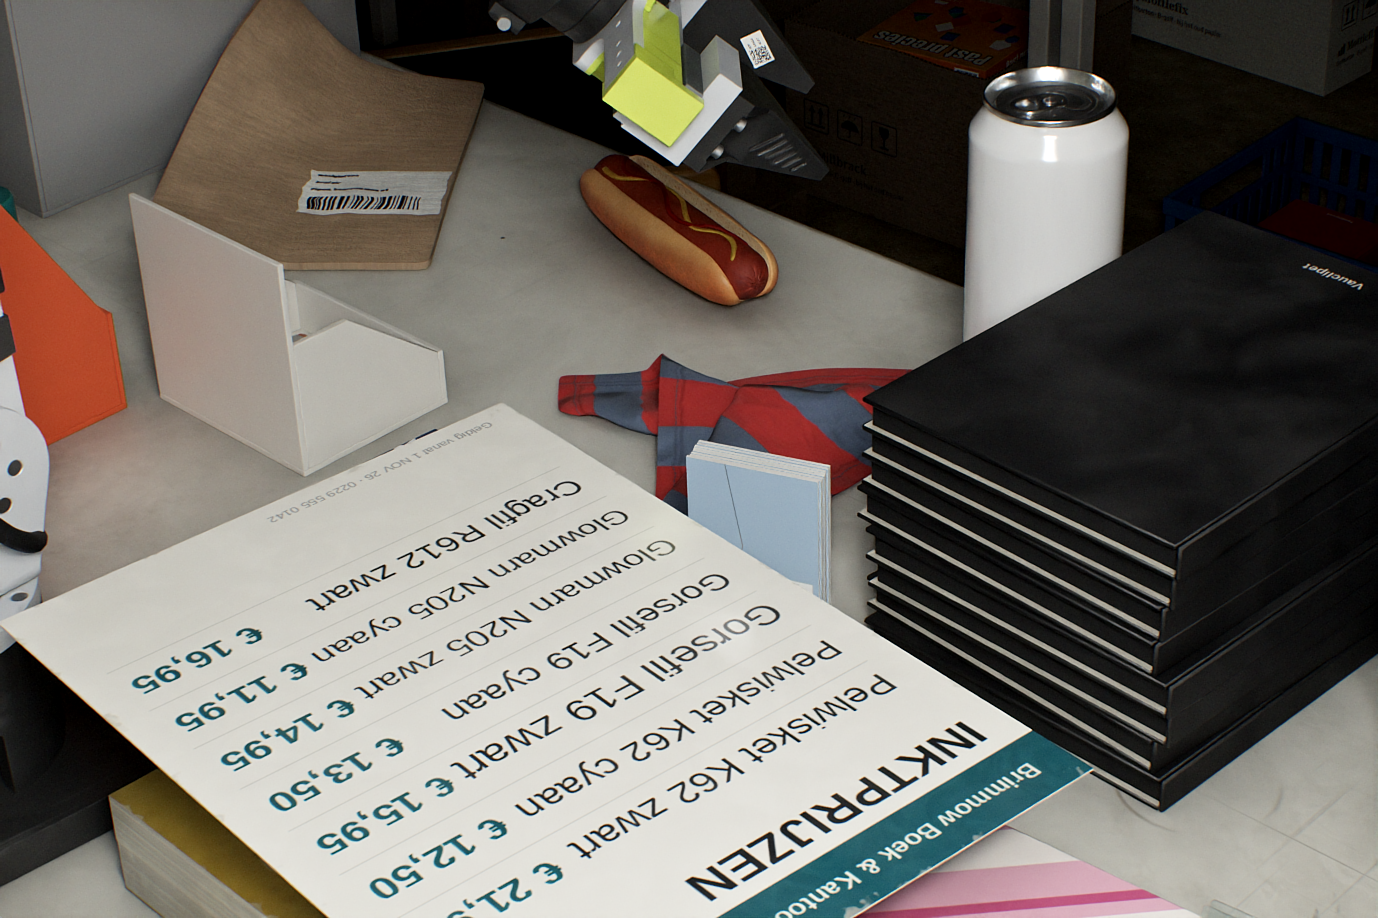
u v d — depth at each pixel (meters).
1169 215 3.306
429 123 1.494
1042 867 0.818
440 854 0.796
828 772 0.823
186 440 1.228
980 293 1.146
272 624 0.898
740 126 1.036
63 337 1.213
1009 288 1.132
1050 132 1.096
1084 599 0.971
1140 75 4.012
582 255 1.367
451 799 0.818
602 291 1.334
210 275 1.183
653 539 0.935
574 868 0.789
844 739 0.837
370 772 0.830
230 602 0.910
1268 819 0.979
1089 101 1.119
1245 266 1.090
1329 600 1.010
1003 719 0.843
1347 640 1.038
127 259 1.380
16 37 1.371
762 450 1.183
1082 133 1.098
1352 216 3.481
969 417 0.999
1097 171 1.103
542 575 0.918
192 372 1.229
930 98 3.492
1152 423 0.991
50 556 1.151
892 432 1.013
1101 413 0.998
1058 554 0.973
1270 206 3.506
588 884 0.783
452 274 1.355
